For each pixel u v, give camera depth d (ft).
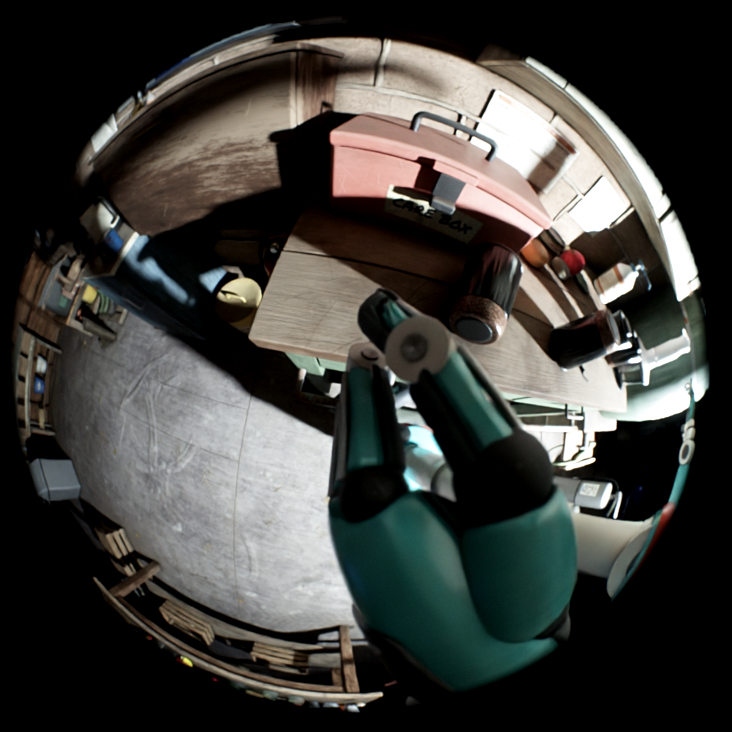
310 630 2.015
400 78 0.466
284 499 2.984
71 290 1.029
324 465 3.225
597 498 1.788
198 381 3.261
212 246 2.295
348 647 1.427
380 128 0.548
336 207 0.898
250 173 0.812
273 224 1.245
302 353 0.809
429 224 0.874
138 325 3.283
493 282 0.629
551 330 0.905
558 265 1.053
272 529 2.795
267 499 2.940
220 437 3.089
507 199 0.579
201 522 2.569
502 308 0.616
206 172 0.728
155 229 1.105
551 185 0.870
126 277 1.200
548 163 0.686
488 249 0.684
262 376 3.457
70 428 1.925
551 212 1.145
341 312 0.786
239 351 3.507
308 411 3.416
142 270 1.406
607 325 0.508
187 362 3.308
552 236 1.098
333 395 3.535
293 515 2.926
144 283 1.501
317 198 0.959
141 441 2.722
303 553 2.735
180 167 0.614
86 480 1.721
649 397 0.756
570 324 0.759
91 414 2.425
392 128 0.567
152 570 1.438
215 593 1.988
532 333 0.904
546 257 0.956
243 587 2.244
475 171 0.530
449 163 0.535
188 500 2.645
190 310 2.514
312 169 1.021
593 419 1.763
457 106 0.601
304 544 2.793
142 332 3.268
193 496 2.694
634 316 1.036
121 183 0.432
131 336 3.191
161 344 3.294
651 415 0.728
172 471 2.734
